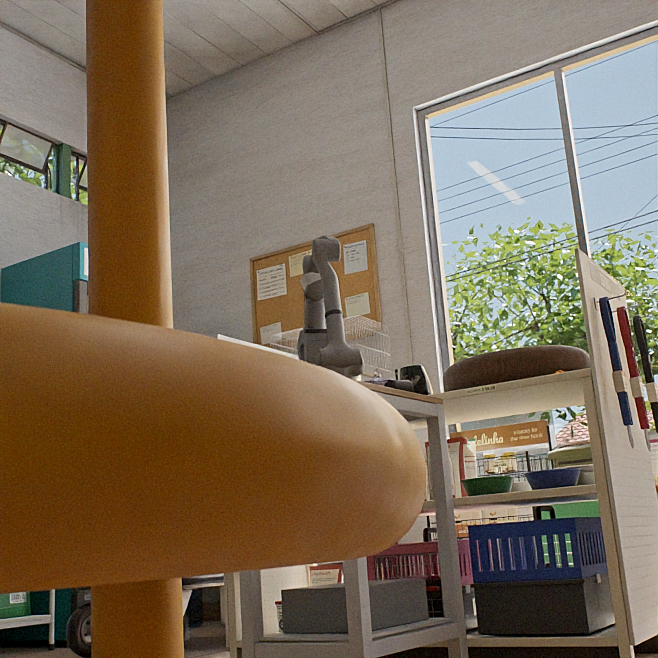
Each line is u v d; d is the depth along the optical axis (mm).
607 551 2090
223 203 5436
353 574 1854
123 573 244
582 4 4357
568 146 4319
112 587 741
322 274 2367
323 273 2365
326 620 1973
